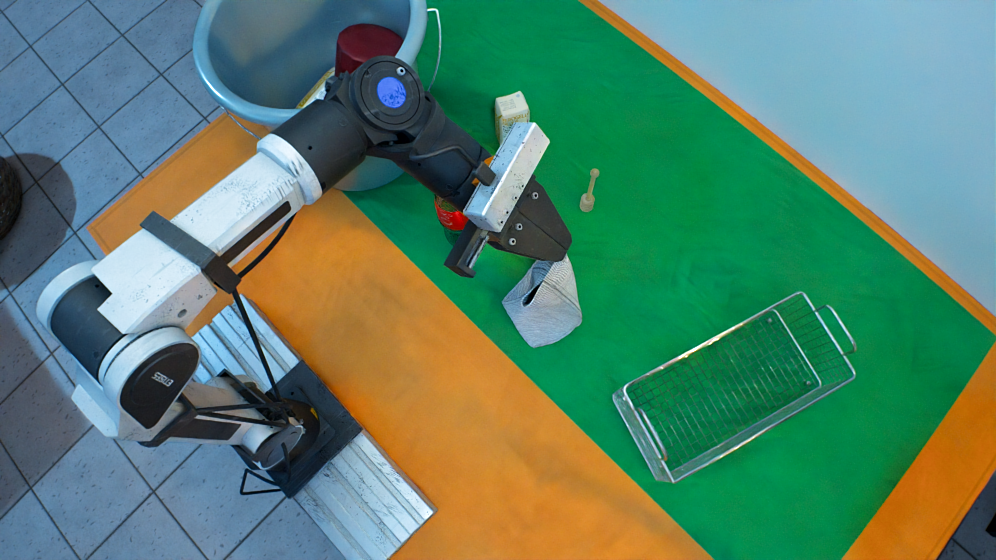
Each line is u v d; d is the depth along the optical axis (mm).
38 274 1843
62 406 1706
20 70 2112
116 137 1996
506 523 746
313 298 846
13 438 1677
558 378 801
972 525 1530
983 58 574
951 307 814
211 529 1590
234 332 792
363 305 841
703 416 779
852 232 854
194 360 380
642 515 744
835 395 782
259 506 1607
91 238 1877
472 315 831
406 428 786
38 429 1685
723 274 840
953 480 742
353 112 424
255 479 1630
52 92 2073
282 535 1582
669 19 903
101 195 1926
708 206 873
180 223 371
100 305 349
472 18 992
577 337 818
